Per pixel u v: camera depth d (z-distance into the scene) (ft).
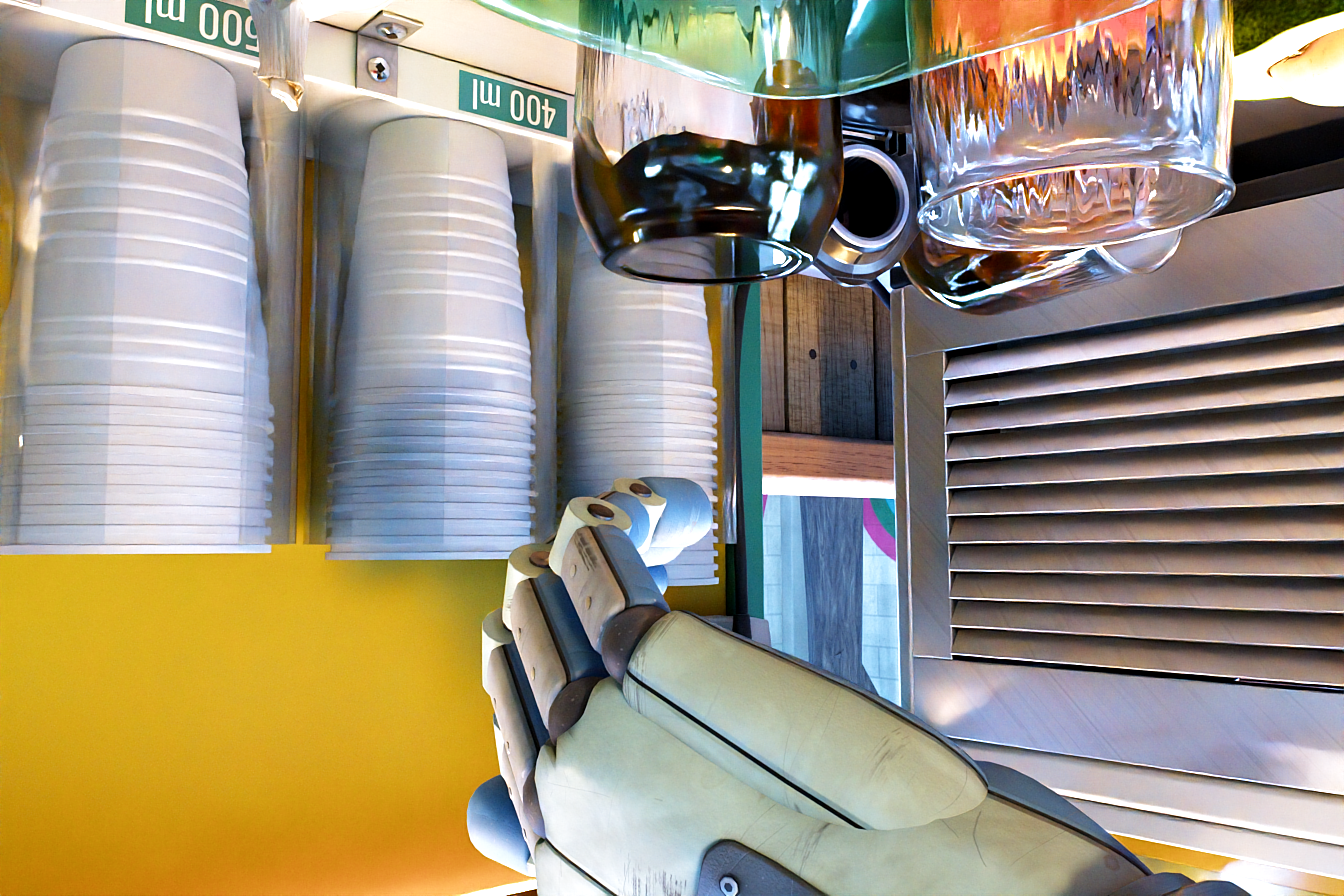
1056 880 0.470
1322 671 1.671
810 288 2.910
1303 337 1.731
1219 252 1.816
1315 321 1.700
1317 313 1.706
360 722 1.833
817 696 0.529
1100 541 1.938
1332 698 1.655
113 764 1.604
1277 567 1.722
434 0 1.318
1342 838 1.636
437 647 1.927
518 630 0.667
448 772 1.922
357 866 1.812
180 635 1.672
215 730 1.693
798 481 2.760
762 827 0.522
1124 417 2.099
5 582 1.538
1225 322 1.814
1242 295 1.785
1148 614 1.887
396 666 1.878
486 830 0.762
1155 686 1.856
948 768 0.508
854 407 2.979
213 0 1.286
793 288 2.871
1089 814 1.938
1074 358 1.994
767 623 2.204
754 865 0.516
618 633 0.569
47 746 1.555
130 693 1.624
